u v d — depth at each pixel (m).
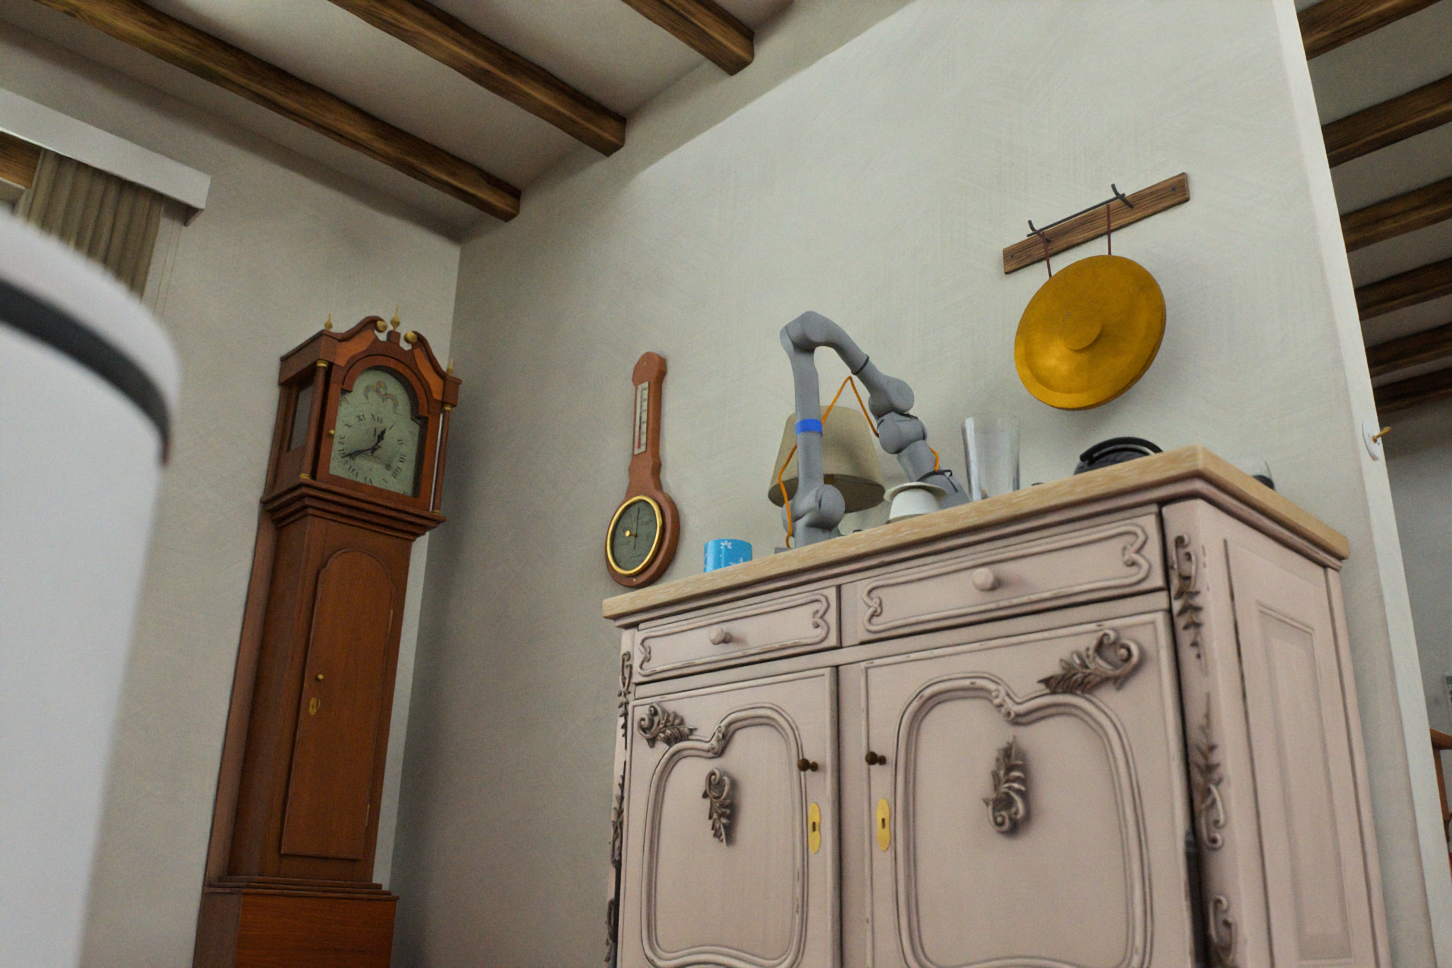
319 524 3.462
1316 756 1.602
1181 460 1.512
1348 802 1.651
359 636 3.449
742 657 2.020
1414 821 1.684
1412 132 3.517
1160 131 2.302
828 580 1.934
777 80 3.233
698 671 2.095
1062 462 2.271
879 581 1.840
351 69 3.575
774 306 2.998
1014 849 1.568
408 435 3.747
